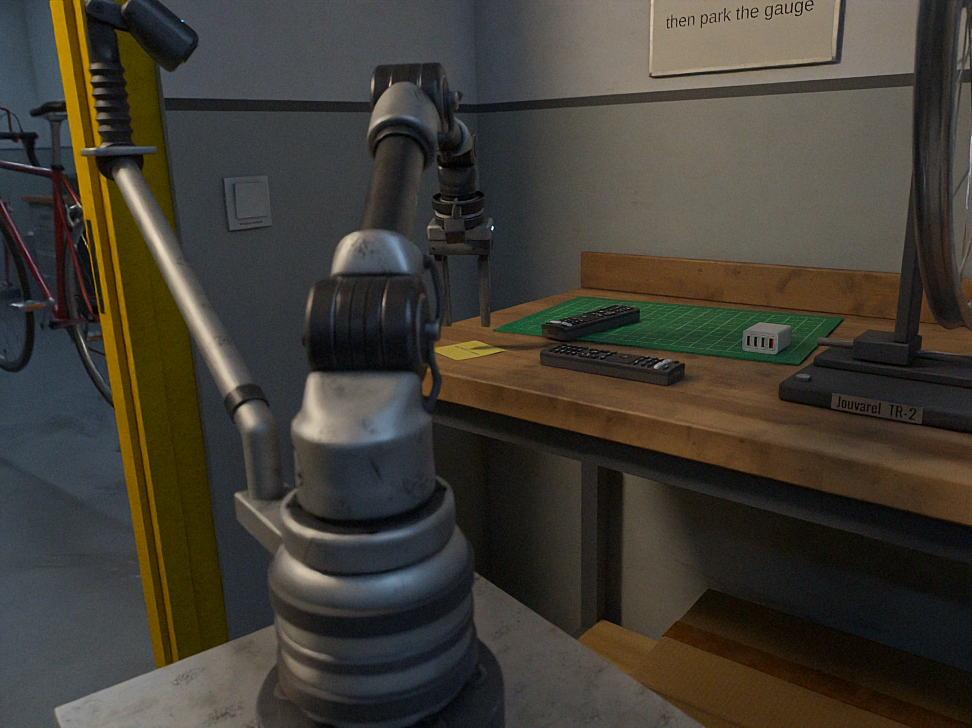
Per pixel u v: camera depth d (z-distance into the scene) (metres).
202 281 1.260
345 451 0.486
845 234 1.272
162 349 1.239
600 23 1.461
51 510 2.800
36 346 5.230
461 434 1.803
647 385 0.949
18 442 3.479
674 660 1.220
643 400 0.896
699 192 1.411
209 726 0.609
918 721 1.076
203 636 1.373
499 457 1.865
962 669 1.304
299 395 1.438
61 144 6.852
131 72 1.141
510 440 1.031
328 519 0.507
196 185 1.228
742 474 0.832
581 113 1.527
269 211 1.326
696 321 1.254
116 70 0.801
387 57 1.479
